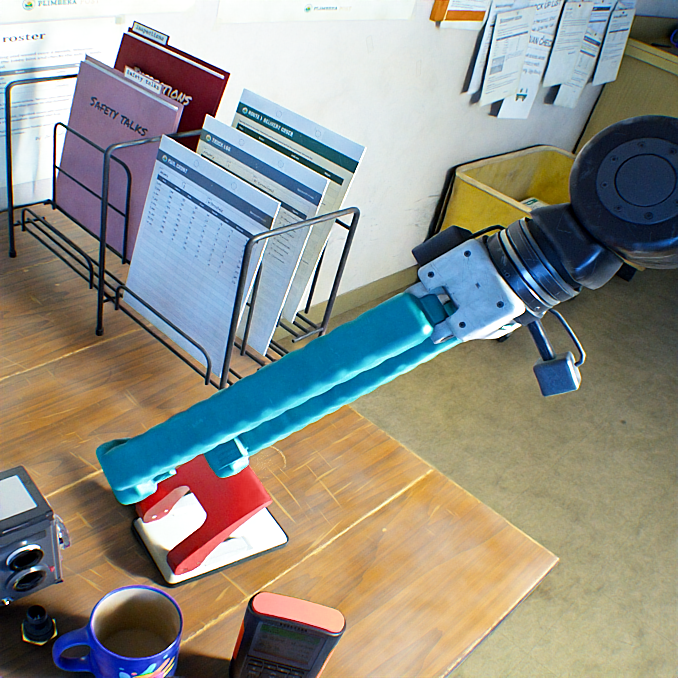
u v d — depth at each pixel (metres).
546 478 2.103
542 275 0.434
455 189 2.462
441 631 0.788
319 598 0.793
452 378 2.404
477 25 2.031
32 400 0.945
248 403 0.485
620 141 0.397
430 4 1.857
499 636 1.634
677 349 2.861
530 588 0.859
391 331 0.450
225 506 0.752
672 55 2.701
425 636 0.779
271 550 0.828
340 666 0.730
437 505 0.942
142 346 1.080
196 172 0.885
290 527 0.866
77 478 0.859
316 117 1.831
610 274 0.454
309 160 0.907
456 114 2.306
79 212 1.134
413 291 0.465
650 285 3.280
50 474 0.854
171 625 0.676
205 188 0.882
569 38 2.417
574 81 2.638
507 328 0.481
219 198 0.871
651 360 2.751
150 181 1.007
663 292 3.251
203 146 0.933
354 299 2.588
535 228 0.441
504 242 0.447
